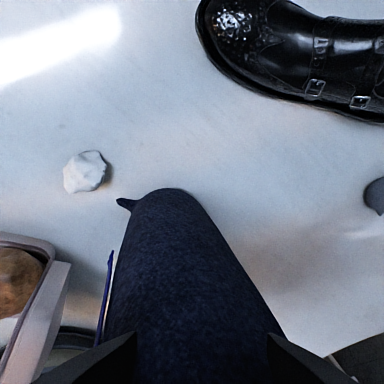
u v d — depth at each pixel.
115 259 0.334
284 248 0.375
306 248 0.382
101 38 0.264
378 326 0.456
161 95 0.290
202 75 0.291
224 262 0.159
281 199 0.352
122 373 0.079
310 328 0.432
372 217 0.389
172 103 0.294
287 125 0.324
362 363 1.762
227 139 0.316
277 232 0.365
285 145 0.331
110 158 0.299
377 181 0.349
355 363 1.755
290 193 0.352
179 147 0.309
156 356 0.090
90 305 0.347
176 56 0.281
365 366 1.770
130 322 0.109
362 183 0.368
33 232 0.307
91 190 0.288
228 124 0.311
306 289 0.405
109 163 0.300
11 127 0.271
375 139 0.352
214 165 0.322
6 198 0.290
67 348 0.350
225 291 0.127
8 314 0.245
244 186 0.337
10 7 0.246
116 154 0.299
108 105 0.283
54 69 0.264
